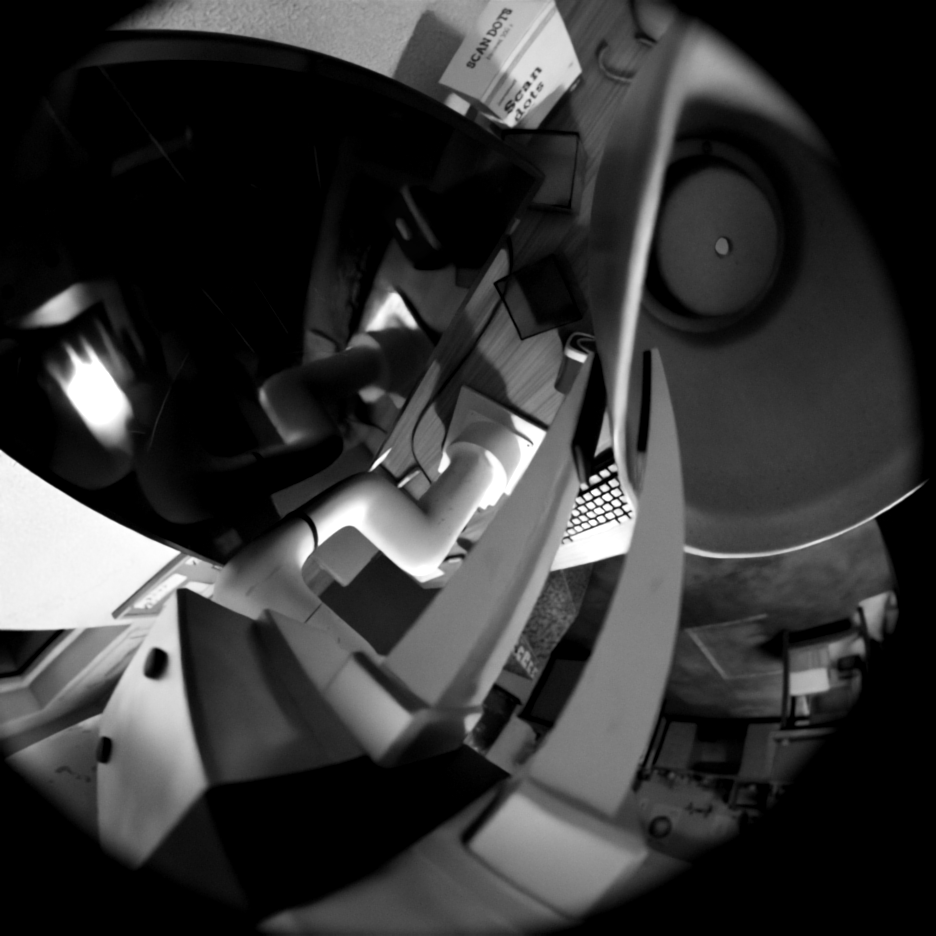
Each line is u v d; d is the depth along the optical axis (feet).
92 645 1.325
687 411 0.289
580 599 4.066
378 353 0.679
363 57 0.360
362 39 0.302
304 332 0.426
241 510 0.764
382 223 0.344
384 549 1.163
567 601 3.931
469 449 1.490
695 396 0.293
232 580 0.627
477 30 0.249
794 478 0.174
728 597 3.026
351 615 7.101
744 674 3.129
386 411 1.112
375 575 7.934
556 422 0.178
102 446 0.249
